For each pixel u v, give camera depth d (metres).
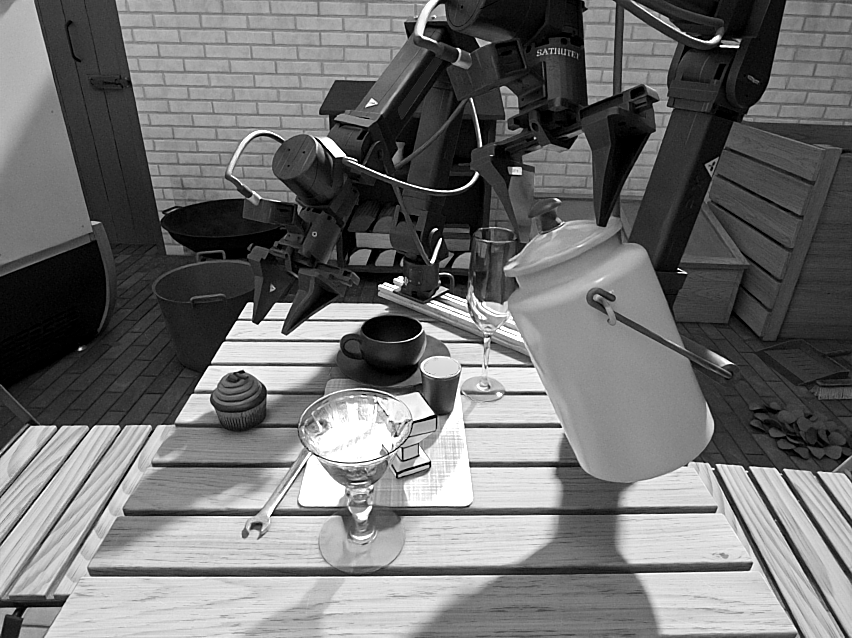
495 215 2.890
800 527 0.803
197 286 2.161
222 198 2.882
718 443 1.720
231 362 0.776
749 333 2.381
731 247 2.400
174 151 2.776
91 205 2.946
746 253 2.432
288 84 2.619
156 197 2.888
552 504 0.554
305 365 0.780
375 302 2.565
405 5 2.456
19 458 0.892
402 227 0.864
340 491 0.560
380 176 0.660
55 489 0.834
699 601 0.460
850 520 0.823
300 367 0.768
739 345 2.284
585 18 2.462
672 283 0.649
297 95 2.641
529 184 0.506
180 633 0.425
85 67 2.630
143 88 2.641
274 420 0.662
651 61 2.535
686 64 0.587
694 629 0.438
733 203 2.553
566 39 0.436
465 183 2.787
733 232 2.546
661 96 2.603
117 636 0.421
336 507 0.544
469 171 2.457
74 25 2.547
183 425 0.656
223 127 2.717
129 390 1.895
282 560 0.487
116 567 0.476
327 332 0.859
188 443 0.622
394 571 0.486
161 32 2.527
